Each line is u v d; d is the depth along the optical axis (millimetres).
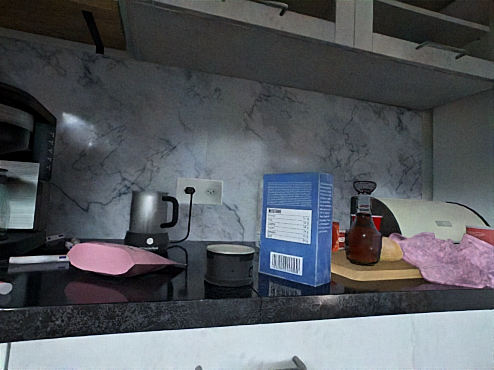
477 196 1111
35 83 896
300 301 448
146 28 797
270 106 1115
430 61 922
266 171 1095
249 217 1067
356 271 566
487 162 1086
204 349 442
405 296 504
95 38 906
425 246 704
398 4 947
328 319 460
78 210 910
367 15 861
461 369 580
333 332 505
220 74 1063
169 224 749
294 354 483
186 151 1016
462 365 581
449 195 1216
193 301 403
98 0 765
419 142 1312
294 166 1129
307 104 1160
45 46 910
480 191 1102
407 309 503
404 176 1277
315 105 1170
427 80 1020
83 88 933
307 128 1154
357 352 516
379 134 1252
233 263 480
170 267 588
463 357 583
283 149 1120
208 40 841
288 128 1131
